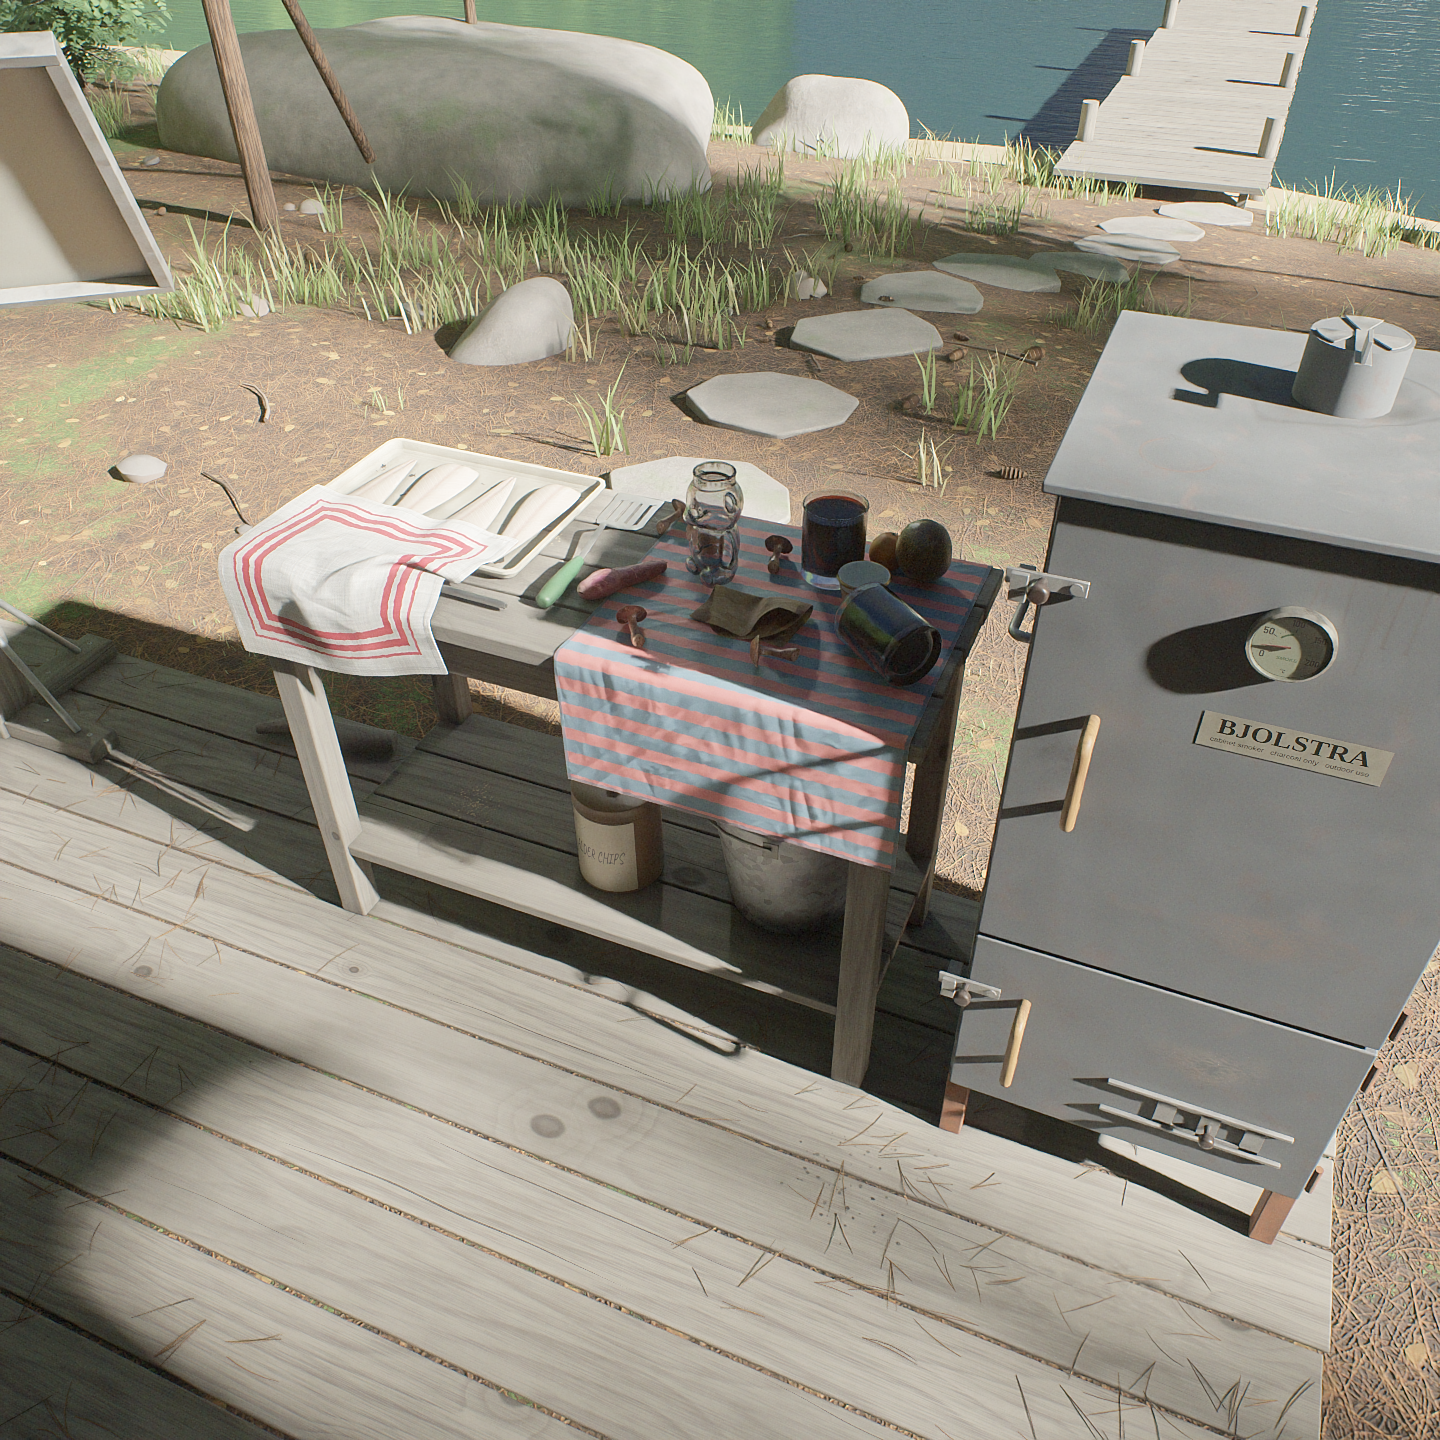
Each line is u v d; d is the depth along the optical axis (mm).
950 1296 1519
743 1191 1630
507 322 3832
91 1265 1558
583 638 1480
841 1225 1592
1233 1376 1445
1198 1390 1433
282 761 2320
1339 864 1169
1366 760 1092
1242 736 1127
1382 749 1080
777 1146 1684
